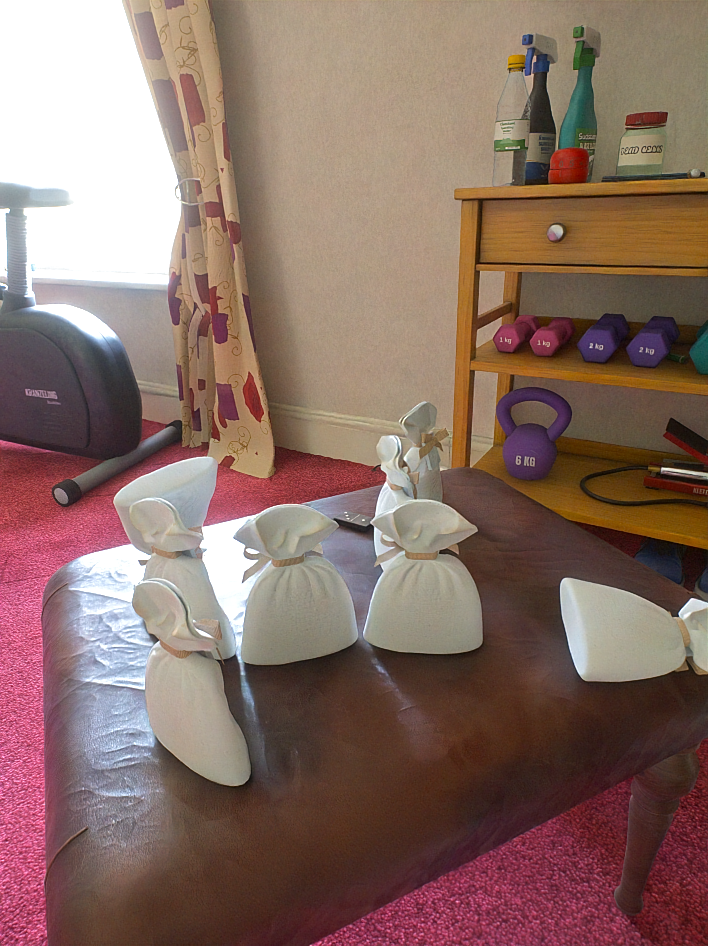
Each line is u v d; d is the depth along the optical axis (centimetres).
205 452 213.5
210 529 74.9
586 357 123.8
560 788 46.6
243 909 37.0
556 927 72.6
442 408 177.5
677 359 121.3
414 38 145.1
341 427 196.7
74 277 234.4
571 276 146.6
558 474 146.9
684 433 134.4
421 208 159.2
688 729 52.1
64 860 38.7
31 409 194.8
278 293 192.4
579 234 111.1
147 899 35.9
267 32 163.1
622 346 135.7
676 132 126.2
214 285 180.9
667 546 133.9
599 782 49.1
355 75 155.4
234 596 61.1
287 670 51.3
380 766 43.1
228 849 38.2
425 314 169.5
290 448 211.3
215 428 205.1
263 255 190.0
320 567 49.9
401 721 46.4
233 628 56.6
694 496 134.2
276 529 48.6
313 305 187.3
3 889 78.9
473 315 125.6
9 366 190.8
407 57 147.5
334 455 202.3
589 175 128.6
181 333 202.2
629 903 72.7
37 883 79.5
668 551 132.9
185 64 163.0
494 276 156.0
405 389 181.5
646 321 141.9
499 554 66.4
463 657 52.2
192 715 39.9
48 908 37.8
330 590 50.5
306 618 50.2
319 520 47.8
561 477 145.4
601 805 86.7
